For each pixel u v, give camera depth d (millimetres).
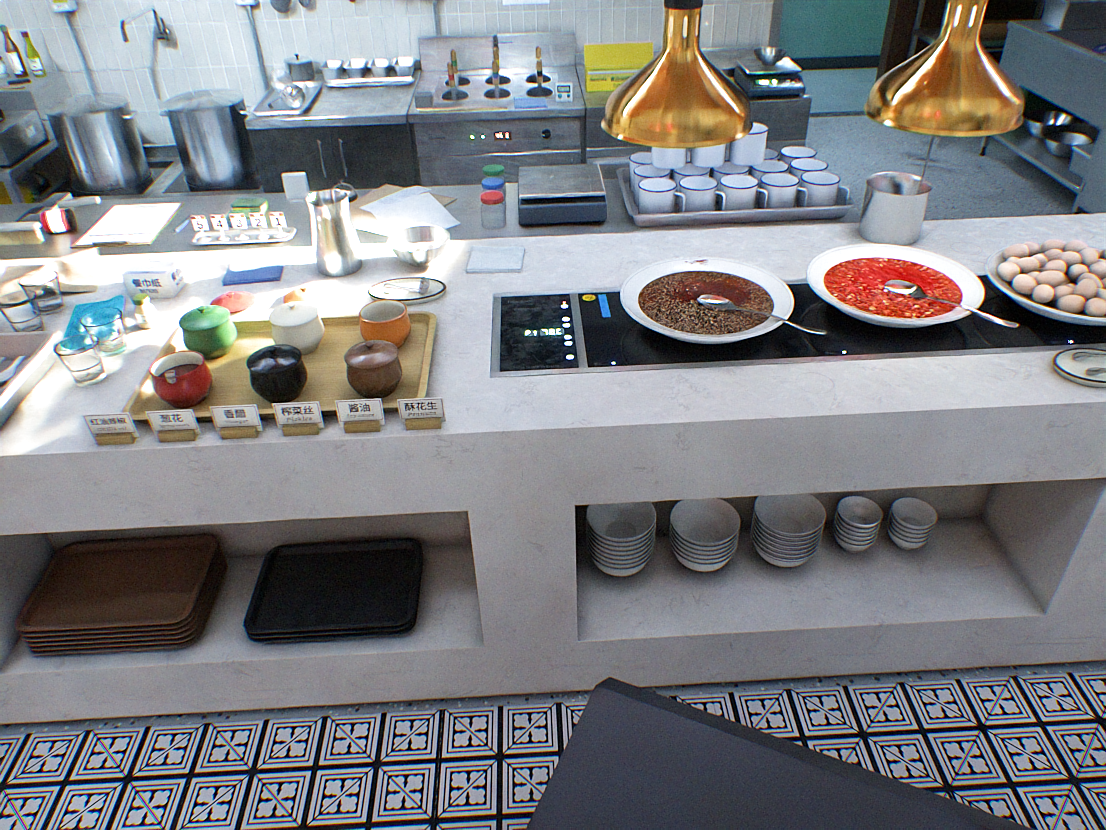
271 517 1764
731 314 1904
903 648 2132
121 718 2179
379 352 1716
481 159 3889
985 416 1704
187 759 2080
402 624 2057
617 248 2337
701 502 2243
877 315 1866
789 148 2690
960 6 1570
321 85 4092
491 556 1865
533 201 2449
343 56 4355
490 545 1845
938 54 1614
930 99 1588
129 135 4019
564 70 4292
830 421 1691
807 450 1732
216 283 2219
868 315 1851
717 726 1454
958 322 1965
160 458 1658
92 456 1647
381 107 3827
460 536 2319
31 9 4153
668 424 1674
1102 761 2020
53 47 4259
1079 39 4805
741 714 2147
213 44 4289
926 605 2117
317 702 2138
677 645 2079
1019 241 2314
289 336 1855
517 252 2312
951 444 1743
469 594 2182
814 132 5908
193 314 1865
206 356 1882
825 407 1702
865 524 2230
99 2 4151
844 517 2246
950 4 1584
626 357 1874
